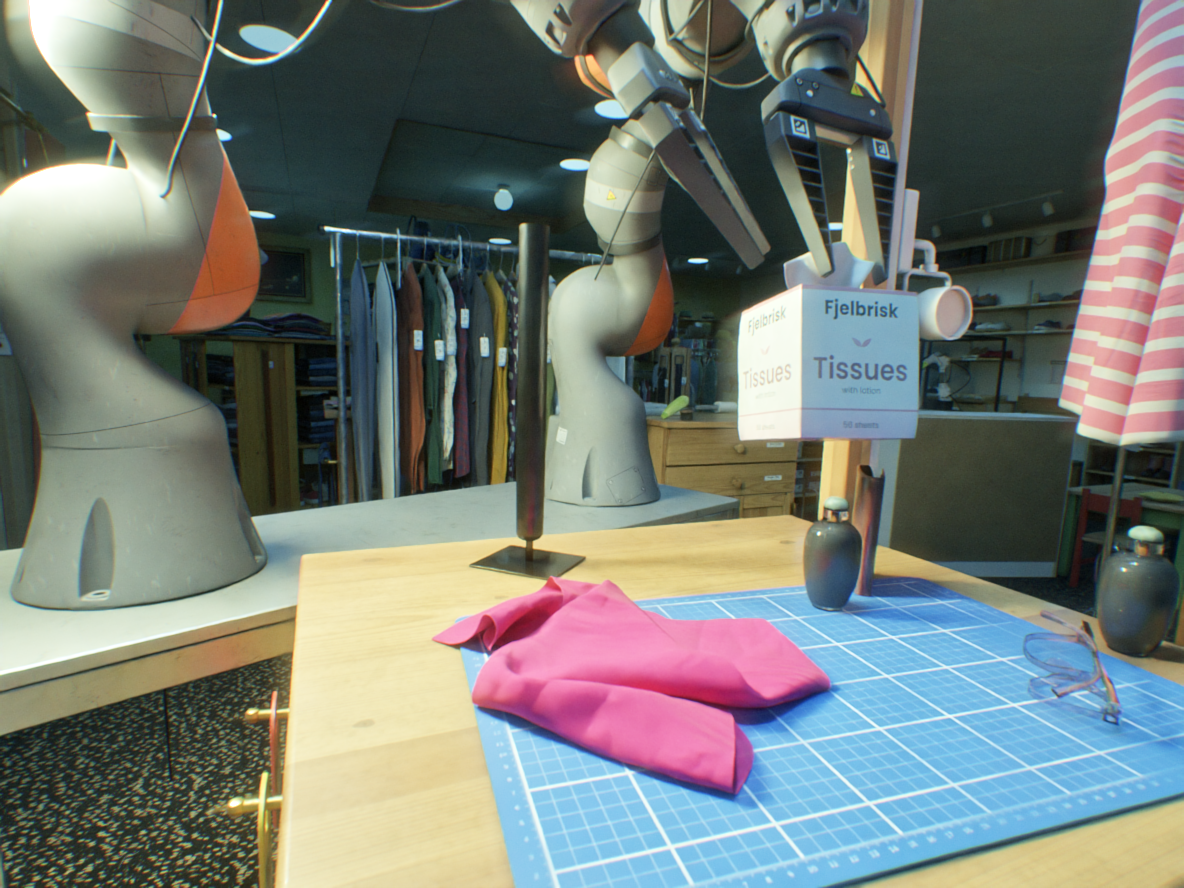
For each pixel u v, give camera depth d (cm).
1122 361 64.2
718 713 34.2
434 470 202.4
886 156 59.8
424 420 196.4
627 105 48.1
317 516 102.8
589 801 28.8
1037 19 240.8
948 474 342.7
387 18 254.8
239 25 262.8
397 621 48.5
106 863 137.2
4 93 238.9
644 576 60.8
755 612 52.0
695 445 241.8
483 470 206.2
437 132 422.9
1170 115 61.8
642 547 70.6
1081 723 36.8
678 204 529.7
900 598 56.4
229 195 69.0
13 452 258.6
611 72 49.5
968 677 42.0
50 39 57.4
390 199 592.5
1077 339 81.6
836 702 38.2
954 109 324.2
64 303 60.7
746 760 31.8
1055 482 348.5
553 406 220.0
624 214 105.8
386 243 752.1
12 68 311.9
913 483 341.9
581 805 28.6
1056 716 37.4
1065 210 509.6
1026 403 572.9
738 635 46.4
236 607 64.8
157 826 148.4
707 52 66.0
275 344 381.9
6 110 241.0
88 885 131.5
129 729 186.0
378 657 42.6
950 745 34.1
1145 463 494.3
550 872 24.7
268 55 289.7
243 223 71.3
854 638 47.6
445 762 31.7
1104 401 65.2
